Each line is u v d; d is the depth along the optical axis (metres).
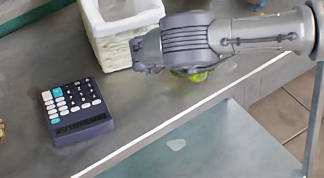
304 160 1.905
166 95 1.345
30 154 1.270
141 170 2.012
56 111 1.315
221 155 2.025
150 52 1.003
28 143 1.290
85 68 1.419
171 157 2.036
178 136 2.090
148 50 1.006
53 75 1.412
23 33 1.514
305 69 2.505
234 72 1.373
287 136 2.326
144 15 1.304
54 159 1.257
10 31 1.538
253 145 2.040
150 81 1.376
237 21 0.937
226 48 0.937
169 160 2.028
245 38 0.930
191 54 0.926
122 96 1.354
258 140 2.052
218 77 1.367
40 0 1.518
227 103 2.166
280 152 2.013
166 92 1.351
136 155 2.052
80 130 1.257
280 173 1.961
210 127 2.104
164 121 1.298
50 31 1.511
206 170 1.991
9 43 1.494
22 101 1.368
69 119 1.293
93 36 1.307
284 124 2.364
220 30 0.932
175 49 0.933
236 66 1.384
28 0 1.500
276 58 1.393
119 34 1.336
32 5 1.514
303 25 0.914
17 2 1.498
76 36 1.491
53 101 1.338
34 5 1.517
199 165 2.006
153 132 1.287
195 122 2.123
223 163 2.004
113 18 1.500
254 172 1.971
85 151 1.264
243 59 1.397
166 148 2.061
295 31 0.918
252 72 1.371
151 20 1.316
